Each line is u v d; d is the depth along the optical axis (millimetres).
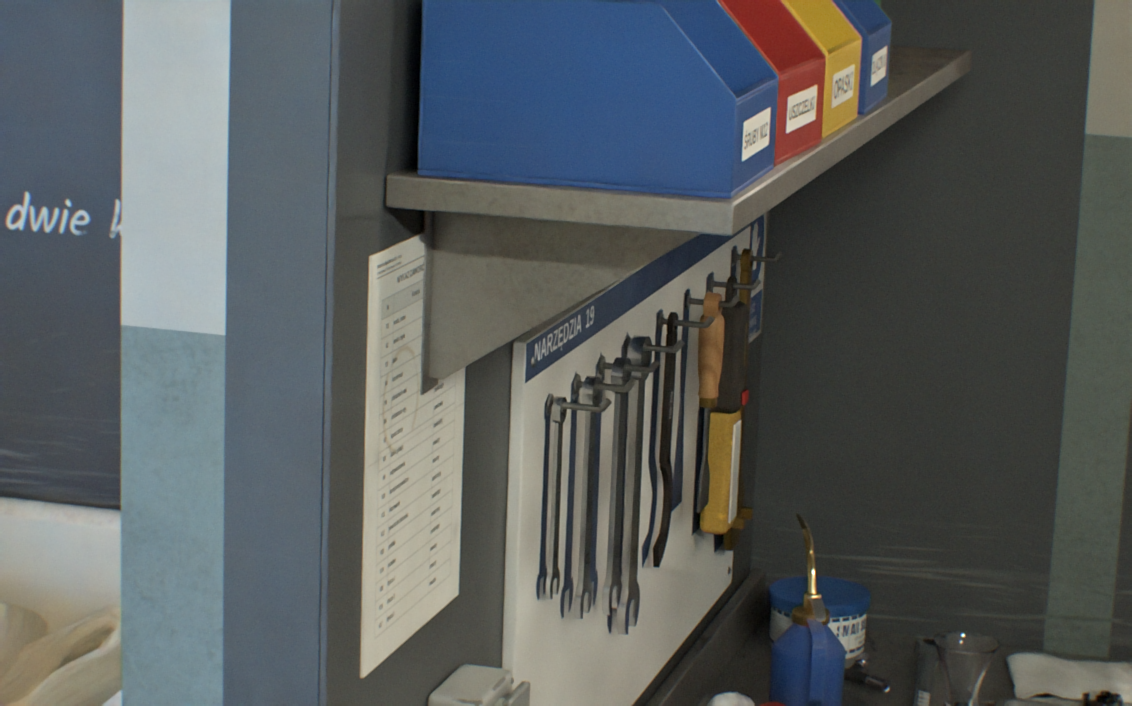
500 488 2159
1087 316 3029
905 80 2522
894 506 3133
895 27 3023
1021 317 3050
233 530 1802
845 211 3080
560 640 2337
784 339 3128
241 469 1792
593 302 2335
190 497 1806
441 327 1934
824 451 3142
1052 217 3018
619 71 1779
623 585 2493
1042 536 3093
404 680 1967
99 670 2969
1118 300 3016
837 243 3089
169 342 1787
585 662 2428
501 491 2162
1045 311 3041
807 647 2838
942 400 3093
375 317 1825
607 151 1792
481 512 2115
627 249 1886
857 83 2215
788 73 1941
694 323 2565
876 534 3145
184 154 1758
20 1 3301
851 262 3089
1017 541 3102
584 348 2321
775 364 3137
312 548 1789
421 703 2012
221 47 1736
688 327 2700
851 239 3084
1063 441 3065
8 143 3343
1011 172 3020
